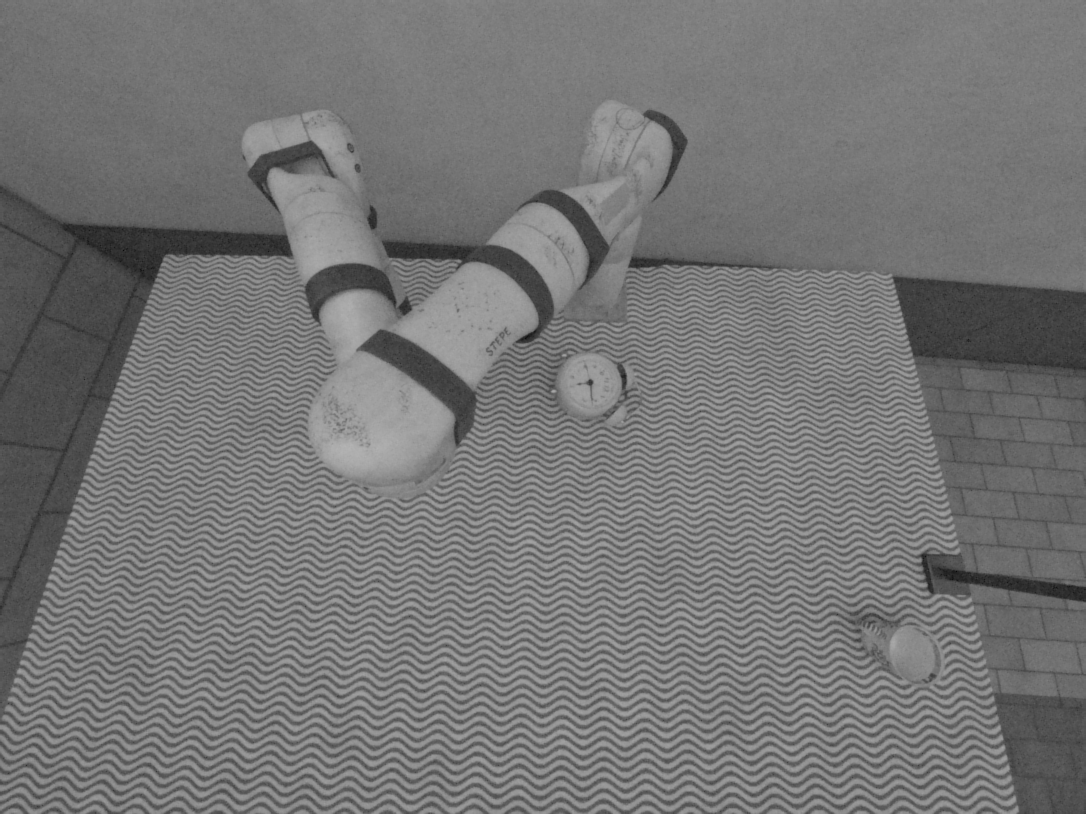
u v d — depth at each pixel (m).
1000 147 0.705
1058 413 1.434
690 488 0.628
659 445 0.648
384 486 0.245
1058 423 1.423
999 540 1.307
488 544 0.605
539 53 0.628
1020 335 1.294
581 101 0.698
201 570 0.595
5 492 1.071
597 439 0.651
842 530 0.608
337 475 0.636
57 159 0.911
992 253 0.964
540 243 0.306
